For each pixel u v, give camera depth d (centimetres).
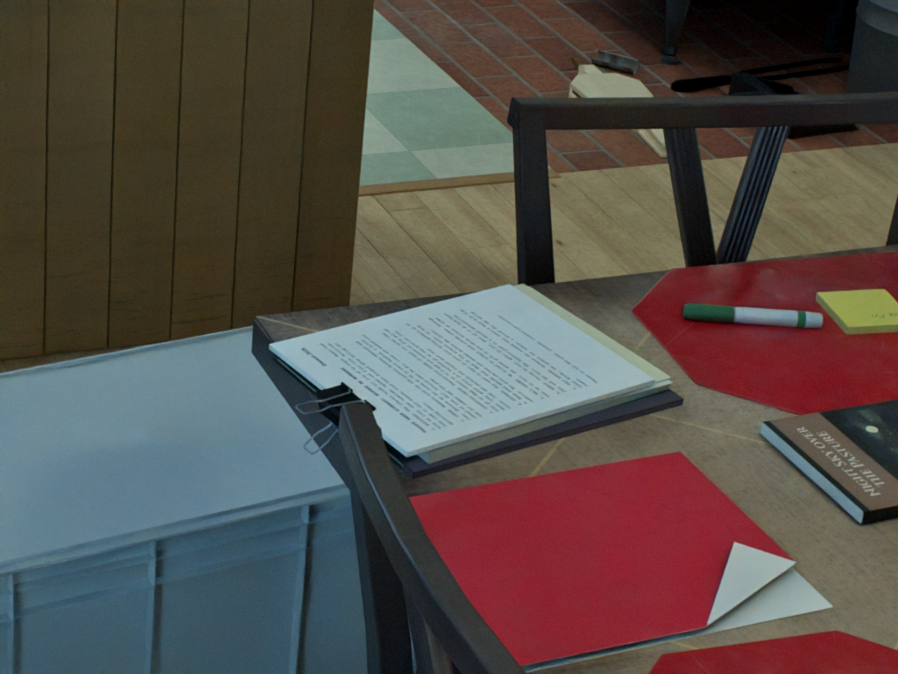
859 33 484.1
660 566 178.7
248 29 346.5
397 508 159.3
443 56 496.7
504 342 207.2
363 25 353.6
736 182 445.4
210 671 252.2
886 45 476.7
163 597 243.8
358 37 354.3
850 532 186.9
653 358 212.4
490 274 398.9
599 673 166.4
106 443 254.4
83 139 344.4
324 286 373.5
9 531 236.7
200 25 343.0
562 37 514.6
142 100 345.1
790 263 233.4
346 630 260.0
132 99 344.4
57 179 345.9
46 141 342.7
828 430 199.0
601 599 173.9
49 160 343.9
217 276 364.8
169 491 246.3
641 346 214.4
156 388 266.7
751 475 194.1
